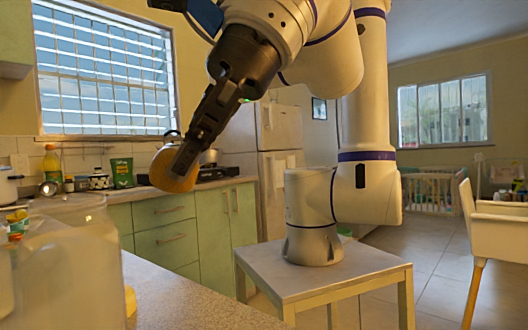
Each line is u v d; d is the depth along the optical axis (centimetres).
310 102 364.9
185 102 221.6
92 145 166.3
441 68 483.0
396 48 447.0
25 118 147.4
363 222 78.1
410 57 497.8
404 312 79.9
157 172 27.2
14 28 121.6
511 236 110.1
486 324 155.1
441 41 428.0
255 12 27.4
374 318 166.5
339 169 81.4
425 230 328.6
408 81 518.5
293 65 41.9
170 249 147.5
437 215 390.3
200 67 233.1
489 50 439.5
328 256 83.0
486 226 115.1
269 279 74.4
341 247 85.1
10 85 143.1
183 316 27.6
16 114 144.7
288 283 71.5
